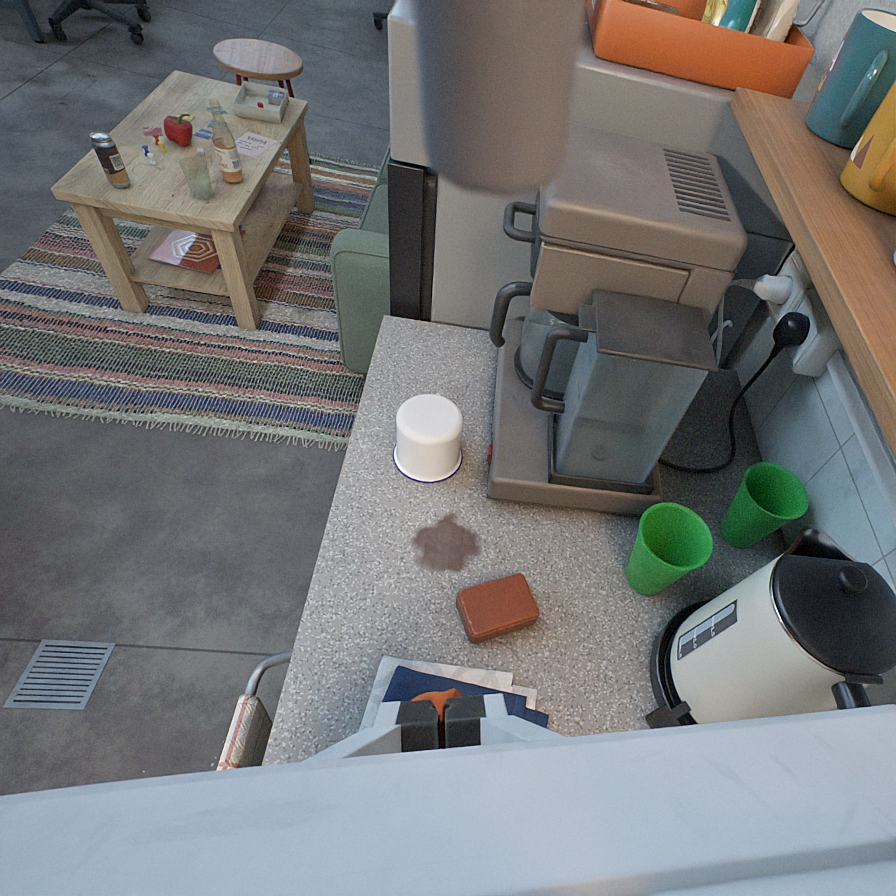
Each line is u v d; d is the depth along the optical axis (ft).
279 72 7.330
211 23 11.207
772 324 2.879
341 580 2.039
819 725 0.334
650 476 2.329
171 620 4.612
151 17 10.799
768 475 2.374
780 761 0.295
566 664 2.024
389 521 2.219
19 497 4.961
